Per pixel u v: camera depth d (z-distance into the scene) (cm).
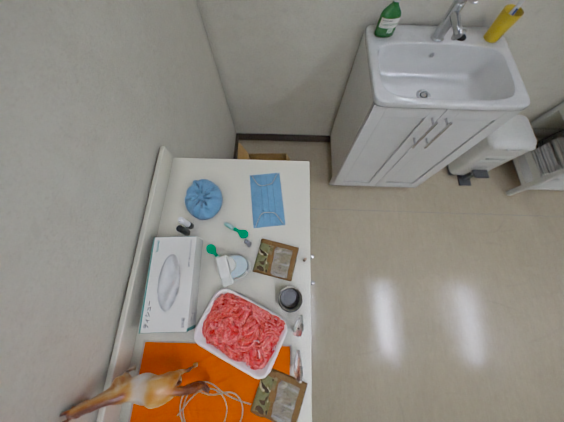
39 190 33.8
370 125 94.2
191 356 53.6
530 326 134.5
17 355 31.6
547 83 119.1
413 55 95.0
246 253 61.4
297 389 51.2
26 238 32.3
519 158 154.7
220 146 127.3
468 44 90.5
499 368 127.6
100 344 46.3
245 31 99.1
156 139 64.0
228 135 144.3
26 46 31.5
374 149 112.0
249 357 51.1
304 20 94.2
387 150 112.5
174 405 50.6
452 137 101.2
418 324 134.4
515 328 134.1
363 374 126.2
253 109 143.8
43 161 34.2
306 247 62.1
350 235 151.1
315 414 120.4
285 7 90.0
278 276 59.0
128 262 53.9
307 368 53.1
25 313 32.4
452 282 142.1
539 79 117.0
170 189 67.2
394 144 107.6
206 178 68.5
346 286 140.9
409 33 92.0
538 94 126.0
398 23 94.2
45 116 34.3
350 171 134.3
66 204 38.1
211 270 60.0
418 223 154.1
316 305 137.3
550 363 128.5
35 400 34.1
